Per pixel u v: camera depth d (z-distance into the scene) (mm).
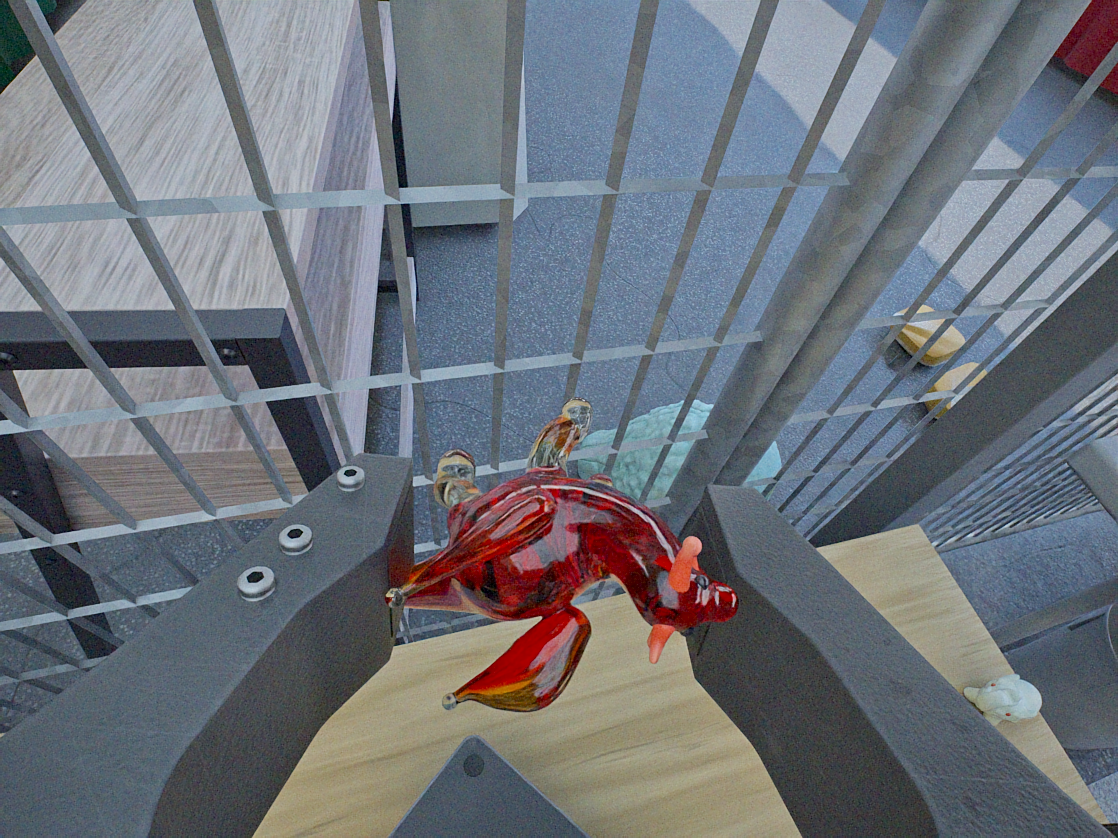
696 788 332
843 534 578
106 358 330
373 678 345
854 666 71
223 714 58
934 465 463
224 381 302
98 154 202
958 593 428
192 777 55
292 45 553
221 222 389
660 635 74
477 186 256
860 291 370
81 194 389
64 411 459
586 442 1252
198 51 524
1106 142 335
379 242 794
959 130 287
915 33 258
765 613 79
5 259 223
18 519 347
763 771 341
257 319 342
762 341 403
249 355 344
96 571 421
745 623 83
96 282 344
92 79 753
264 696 65
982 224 366
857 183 303
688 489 557
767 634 80
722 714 357
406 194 248
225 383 304
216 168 424
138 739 53
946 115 274
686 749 343
